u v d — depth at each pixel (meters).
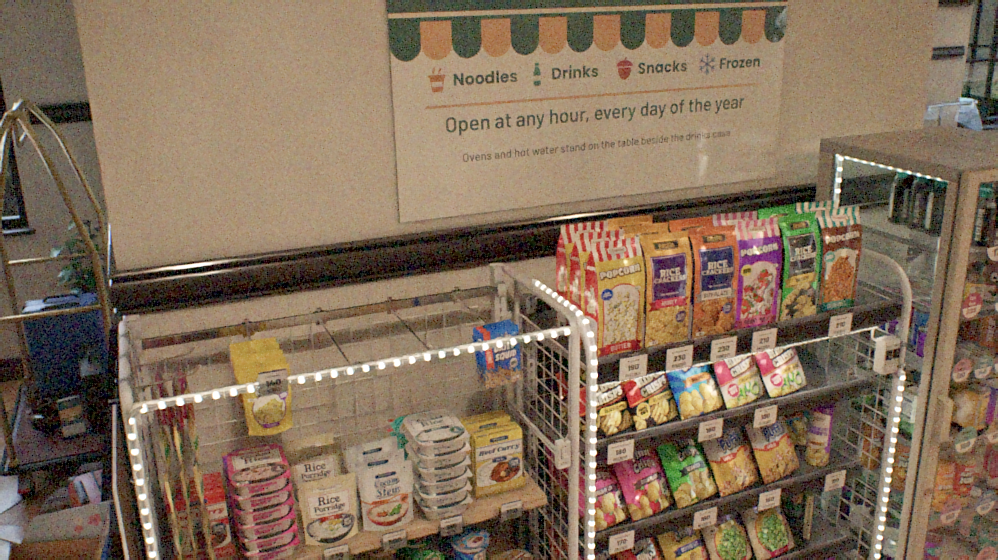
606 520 2.366
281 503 1.998
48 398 4.758
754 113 2.704
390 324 2.434
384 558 2.258
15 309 4.840
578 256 2.151
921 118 2.991
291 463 2.191
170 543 2.053
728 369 2.435
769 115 2.729
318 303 2.336
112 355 2.892
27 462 4.161
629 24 2.455
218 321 2.245
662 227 2.214
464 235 2.437
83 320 4.695
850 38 2.778
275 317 2.301
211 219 2.168
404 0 2.195
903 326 2.448
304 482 2.206
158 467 2.151
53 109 5.209
